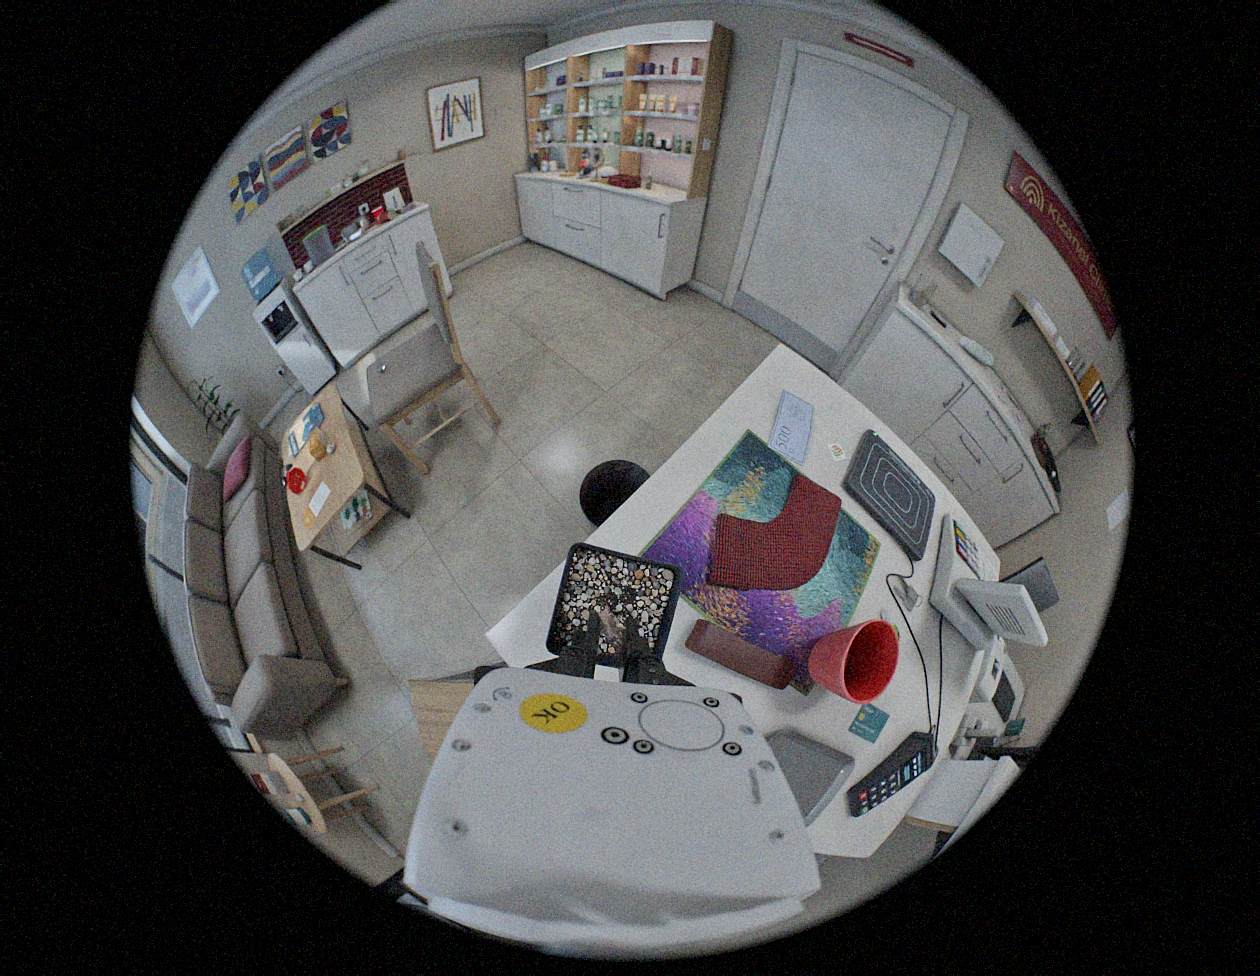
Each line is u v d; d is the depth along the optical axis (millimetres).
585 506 1150
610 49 922
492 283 2298
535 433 1535
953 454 1072
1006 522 834
